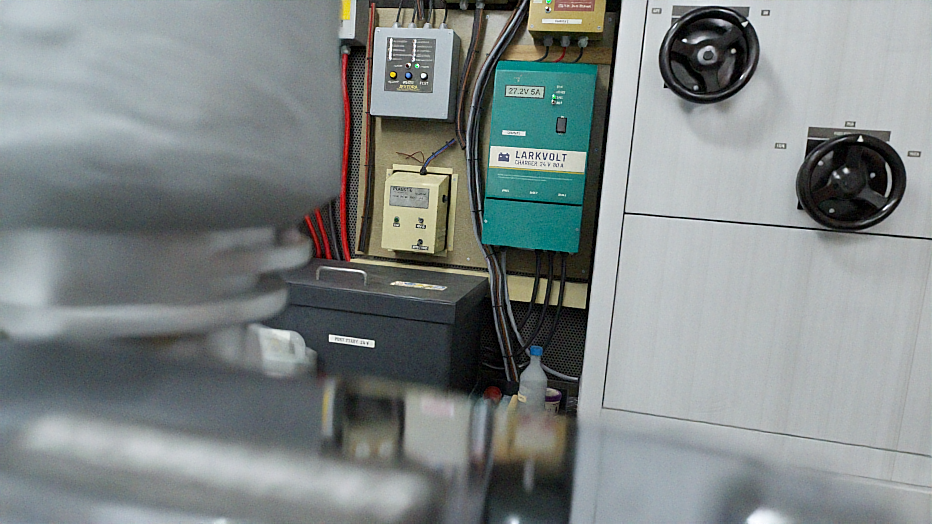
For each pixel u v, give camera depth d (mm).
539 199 1586
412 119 1741
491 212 1616
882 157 1130
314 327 1404
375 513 105
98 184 277
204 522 99
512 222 1607
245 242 405
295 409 157
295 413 154
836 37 1127
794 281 1189
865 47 1119
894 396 1173
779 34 1146
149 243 342
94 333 339
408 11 1733
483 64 1661
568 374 1761
